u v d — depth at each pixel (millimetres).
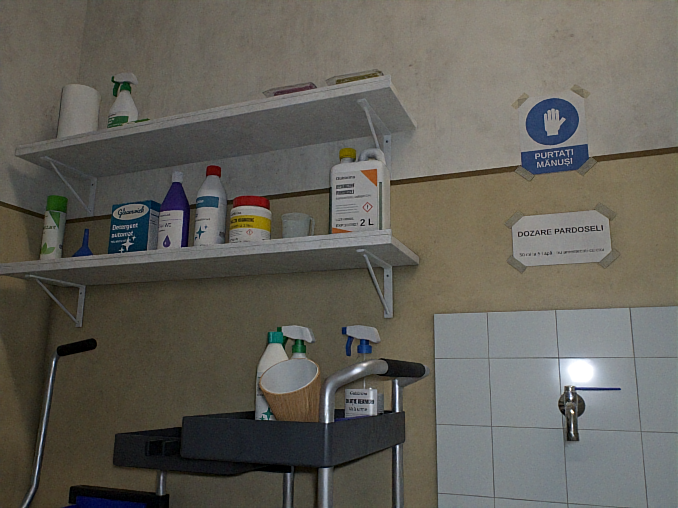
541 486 1233
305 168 1620
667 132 1287
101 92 1988
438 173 1470
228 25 1833
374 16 1636
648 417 1184
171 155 1714
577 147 1353
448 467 1311
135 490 1554
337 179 1374
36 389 1803
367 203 1336
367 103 1367
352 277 1501
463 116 1475
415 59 1560
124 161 1765
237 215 1454
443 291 1404
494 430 1290
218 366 1597
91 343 1512
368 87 1320
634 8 1369
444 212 1443
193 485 1553
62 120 1774
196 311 1660
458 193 1440
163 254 1444
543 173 1371
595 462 1204
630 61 1347
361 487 1384
